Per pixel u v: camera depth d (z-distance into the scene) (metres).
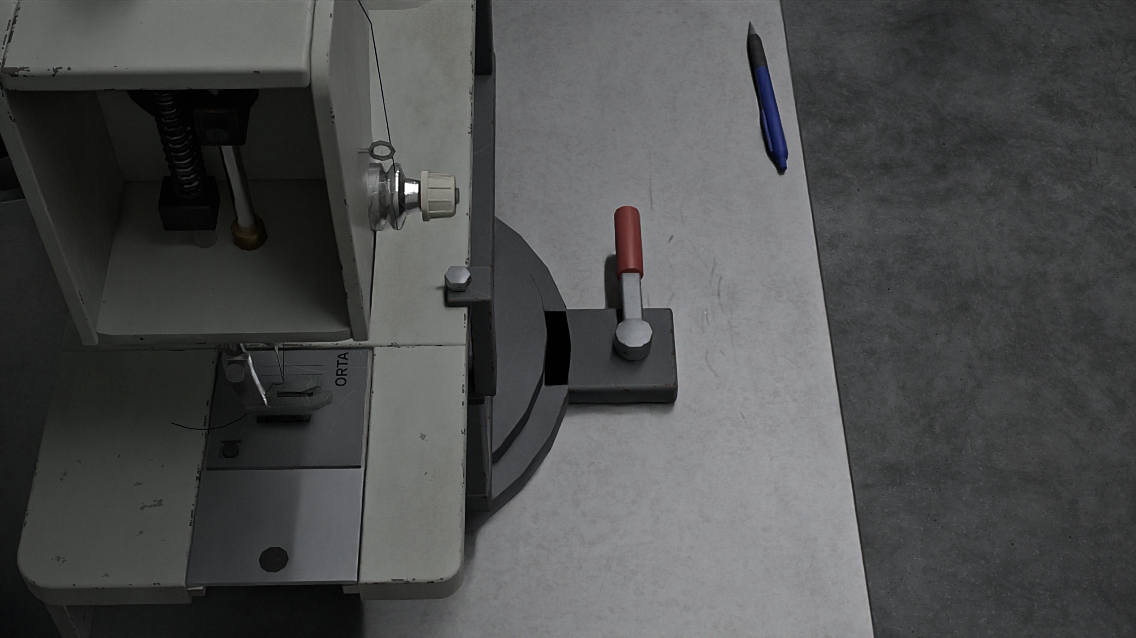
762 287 0.999
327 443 0.684
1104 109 2.220
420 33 0.837
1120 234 2.083
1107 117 2.211
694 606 0.866
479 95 1.031
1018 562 1.792
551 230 1.026
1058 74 2.261
